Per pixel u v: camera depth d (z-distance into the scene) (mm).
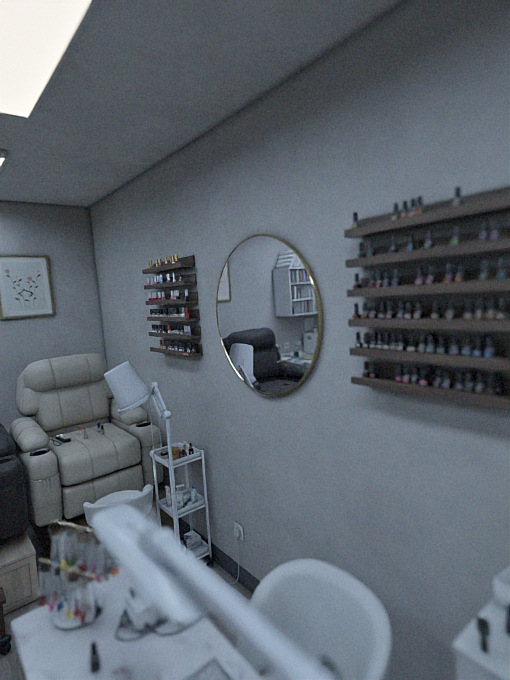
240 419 2464
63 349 3952
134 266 3393
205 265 2564
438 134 1379
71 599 1346
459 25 1299
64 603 1437
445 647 1589
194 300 2679
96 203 3882
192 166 2545
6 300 3651
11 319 3689
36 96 1794
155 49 1586
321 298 1854
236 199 2247
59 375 3265
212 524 2876
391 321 1476
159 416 2466
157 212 2970
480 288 1234
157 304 2920
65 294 3946
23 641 1314
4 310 3645
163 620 1329
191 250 2672
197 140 2469
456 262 1378
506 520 1358
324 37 1588
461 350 1387
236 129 2178
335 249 1761
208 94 1955
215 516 2831
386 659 1208
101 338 4160
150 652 1230
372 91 1547
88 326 4081
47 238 3839
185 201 2657
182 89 1894
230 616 677
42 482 2701
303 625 1532
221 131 2279
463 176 1333
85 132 2296
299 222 1904
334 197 1734
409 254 1394
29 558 2637
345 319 1762
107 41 1523
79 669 1198
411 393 1449
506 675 987
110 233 3707
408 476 1616
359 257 1580
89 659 1188
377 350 1536
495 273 1281
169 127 2296
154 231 3042
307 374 1954
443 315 1420
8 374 3691
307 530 2113
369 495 1776
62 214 3909
